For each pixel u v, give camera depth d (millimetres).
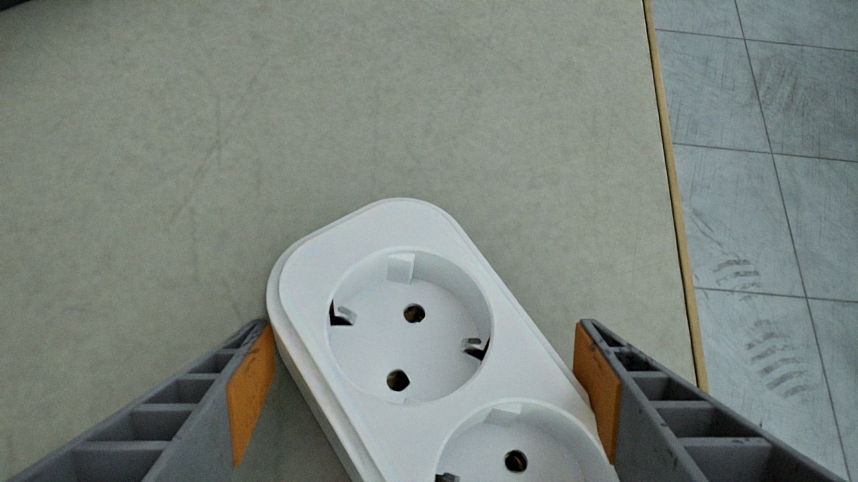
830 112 1297
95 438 111
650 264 215
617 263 214
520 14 266
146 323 191
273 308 158
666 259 216
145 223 206
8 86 227
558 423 155
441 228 168
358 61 246
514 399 149
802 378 1021
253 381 148
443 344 172
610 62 257
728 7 1421
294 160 222
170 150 220
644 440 118
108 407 179
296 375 164
